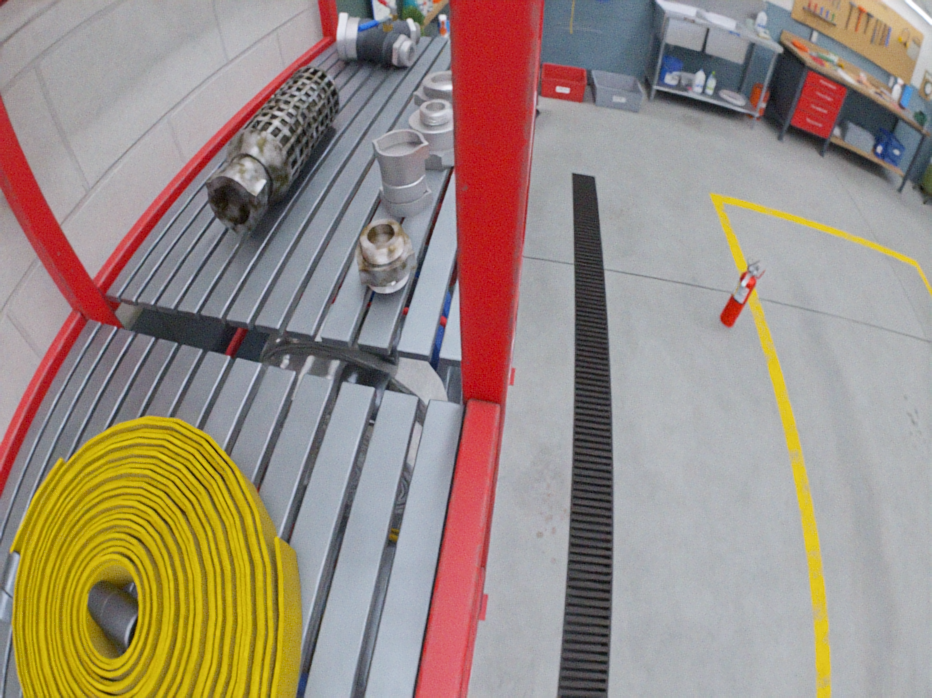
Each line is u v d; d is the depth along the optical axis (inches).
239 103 29.82
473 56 6.41
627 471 66.16
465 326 11.29
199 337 29.25
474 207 8.59
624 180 117.12
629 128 138.21
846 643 43.31
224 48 26.40
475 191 8.32
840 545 53.71
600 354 81.27
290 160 19.81
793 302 88.73
